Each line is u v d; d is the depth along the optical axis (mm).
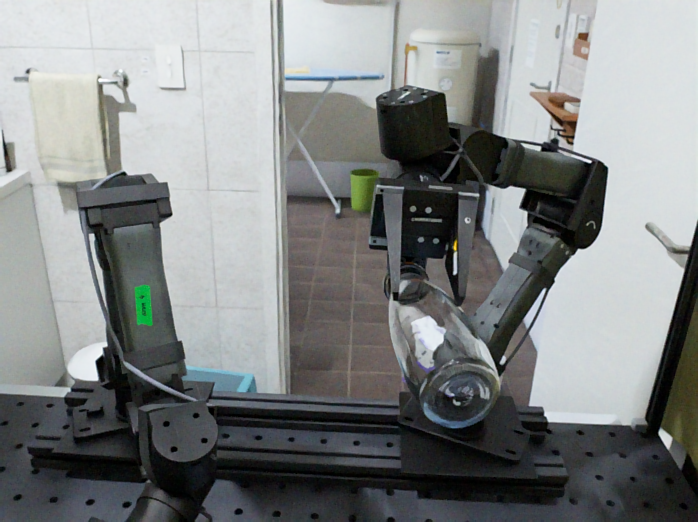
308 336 2674
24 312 1890
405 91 671
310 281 3153
